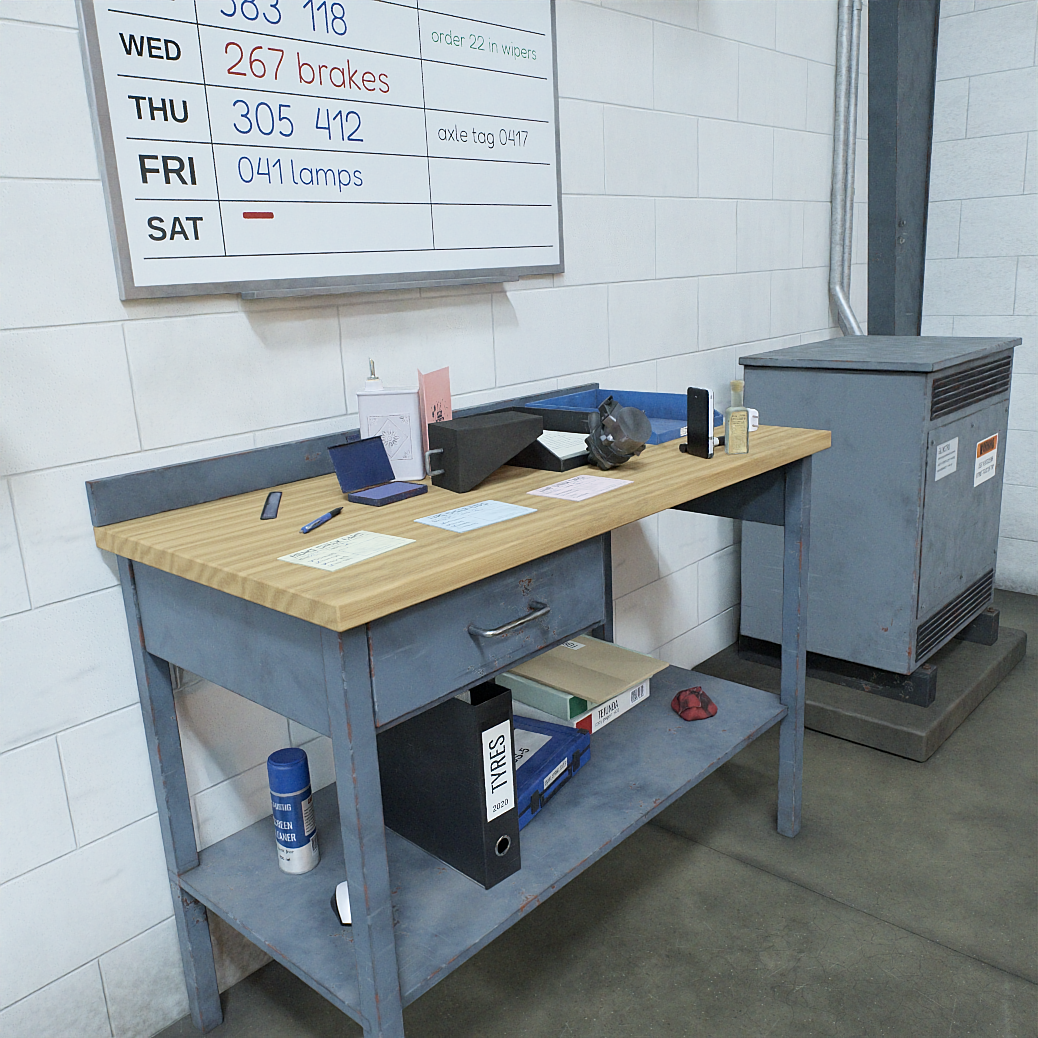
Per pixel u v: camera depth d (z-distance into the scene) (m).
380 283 1.790
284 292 1.603
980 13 3.266
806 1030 1.628
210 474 1.582
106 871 1.576
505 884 1.535
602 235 2.293
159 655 1.467
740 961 1.794
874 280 3.407
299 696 1.214
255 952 1.825
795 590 2.014
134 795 1.594
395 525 1.385
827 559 2.585
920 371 2.300
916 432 2.350
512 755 1.516
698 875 2.048
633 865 2.092
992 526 2.850
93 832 1.550
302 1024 1.694
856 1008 1.669
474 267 1.973
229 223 1.558
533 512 1.419
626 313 2.405
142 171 1.442
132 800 1.593
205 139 1.508
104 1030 1.613
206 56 1.490
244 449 1.657
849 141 3.092
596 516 1.398
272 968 1.835
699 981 1.749
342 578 1.157
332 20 1.647
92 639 1.504
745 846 2.140
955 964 1.760
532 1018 1.682
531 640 1.375
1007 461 3.526
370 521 1.414
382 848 1.213
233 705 1.712
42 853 1.492
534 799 1.697
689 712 2.037
